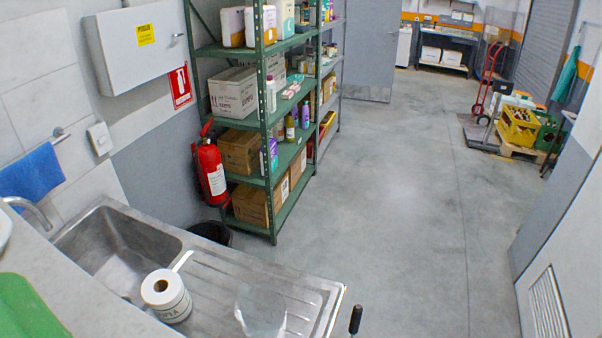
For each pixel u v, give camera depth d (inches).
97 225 37.68
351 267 69.24
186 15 48.91
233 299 26.95
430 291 61.82
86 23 30.40
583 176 41.98
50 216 31.26
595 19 87.01
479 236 75.55
